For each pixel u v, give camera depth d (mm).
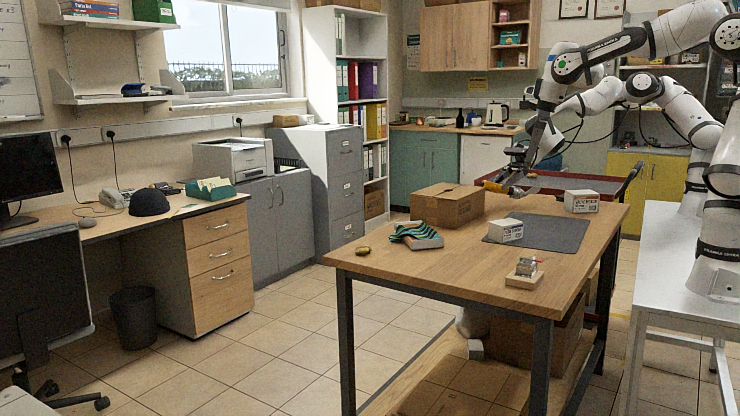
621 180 2675
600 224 1885
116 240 2889
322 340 2706
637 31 1316
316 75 4054
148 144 3059
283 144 3742
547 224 1888
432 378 1967
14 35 2399
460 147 4678
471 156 4583
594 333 2322
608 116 4390
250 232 3186
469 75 5013
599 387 2252
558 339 1945
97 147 2805
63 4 2430
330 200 3641
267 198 3273
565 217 1974
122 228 2216
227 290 2813
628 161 4040
